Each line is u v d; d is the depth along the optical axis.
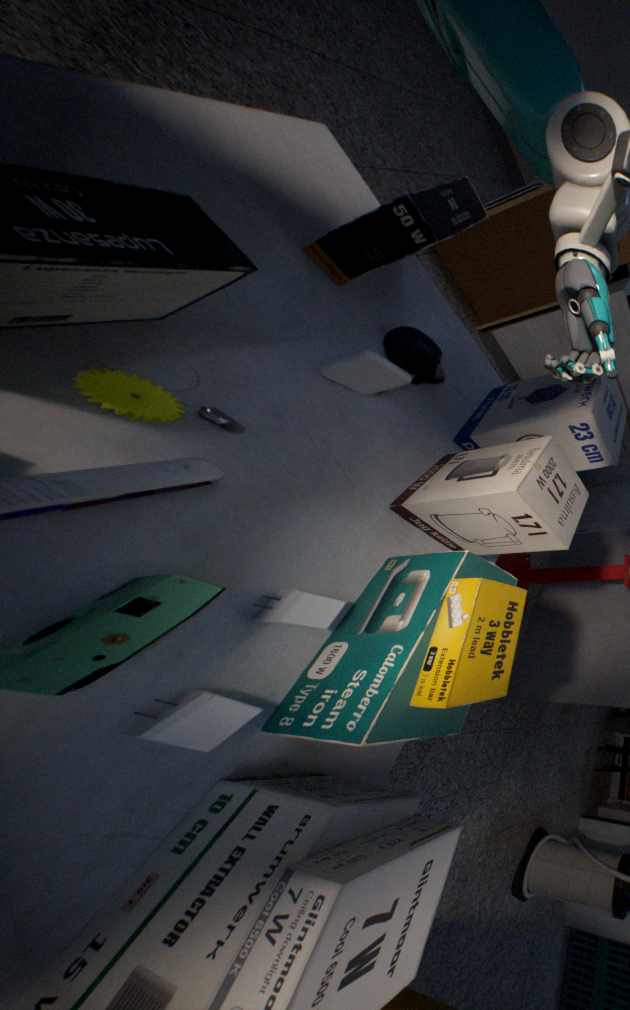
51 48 0.639
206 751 0.270
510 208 1.357
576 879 1.652
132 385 0.249
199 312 0.308
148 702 0.260
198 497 0.296
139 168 0.282
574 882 1.645
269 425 0.350
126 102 0.278
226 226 0.332
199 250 0.214
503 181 2.257
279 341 0.365
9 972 0.202
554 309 1.742
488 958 1.463
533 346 1.863
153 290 0.227
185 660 0.280
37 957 0.210
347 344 0.437
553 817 2.081
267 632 0.332
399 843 0.250
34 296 0.191
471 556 0.427
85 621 0.211
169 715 0.254
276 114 0.384
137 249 0.190
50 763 0.220
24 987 0.206
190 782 0.276
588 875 1.656
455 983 1.291
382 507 0.461
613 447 0.627
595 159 0.198
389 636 0.356
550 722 2.157
